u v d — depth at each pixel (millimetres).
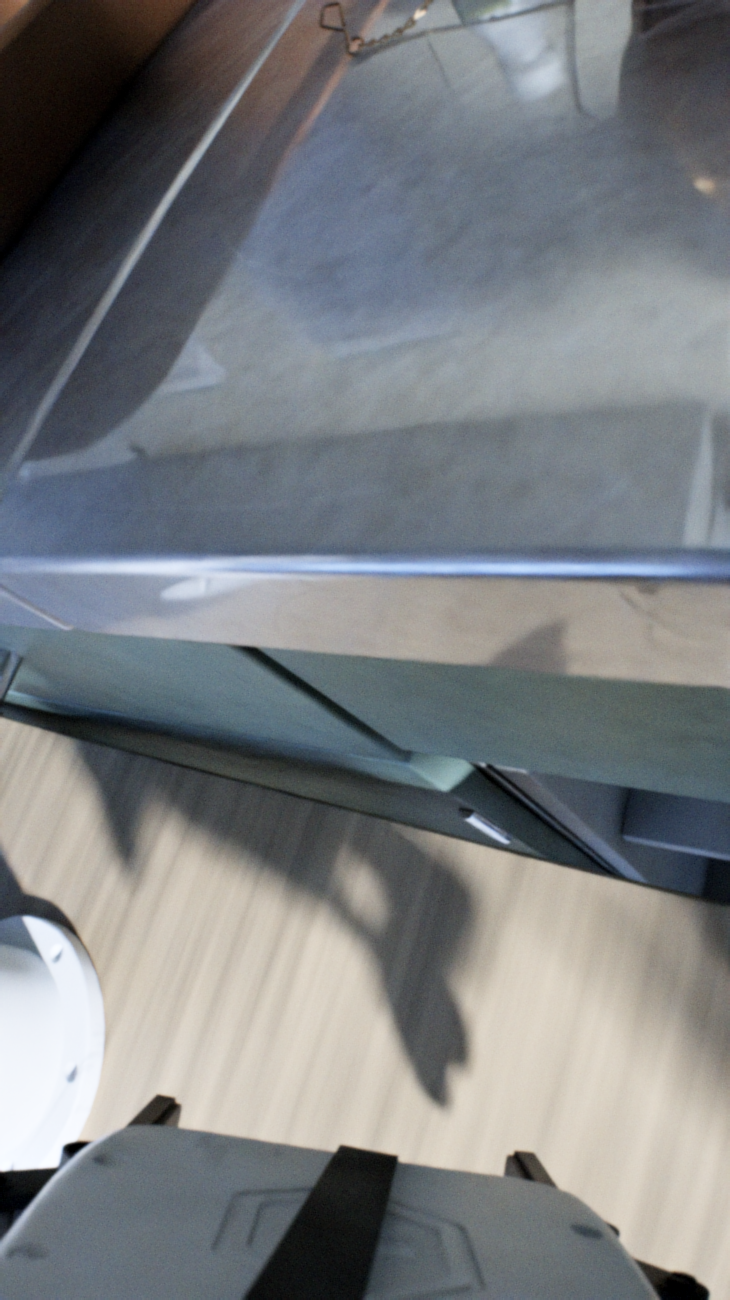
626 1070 220
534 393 84
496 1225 116
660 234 86
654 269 84
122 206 180
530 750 212
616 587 73
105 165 206
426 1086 246
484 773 351
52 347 160
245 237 137
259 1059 279
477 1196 128
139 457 120
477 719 198
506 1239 111
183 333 132
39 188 211
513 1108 231
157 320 139
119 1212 101
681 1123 207
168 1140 132
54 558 120
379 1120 248
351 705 224
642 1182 205
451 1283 94
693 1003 220
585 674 96
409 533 84
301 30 181
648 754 183
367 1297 87
